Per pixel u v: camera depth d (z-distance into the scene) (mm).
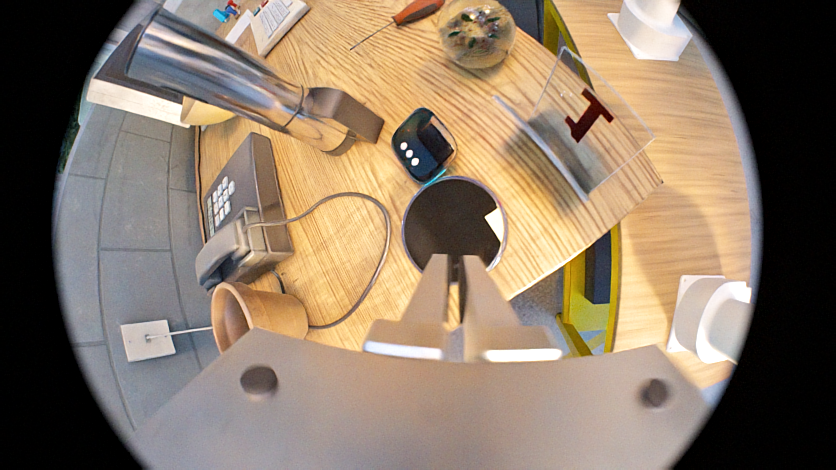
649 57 229
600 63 283
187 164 565
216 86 121
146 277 329
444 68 232
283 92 169
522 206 198
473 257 116
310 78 321
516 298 859
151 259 358
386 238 244
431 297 75
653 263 250
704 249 200
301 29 356
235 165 315
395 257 245
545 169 190
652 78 237
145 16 431
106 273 236
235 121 420
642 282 257
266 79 151
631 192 155
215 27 785
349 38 295
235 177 312
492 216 201
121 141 344
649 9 151
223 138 440
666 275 237
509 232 202
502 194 205
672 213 236
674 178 233
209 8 659
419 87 243
